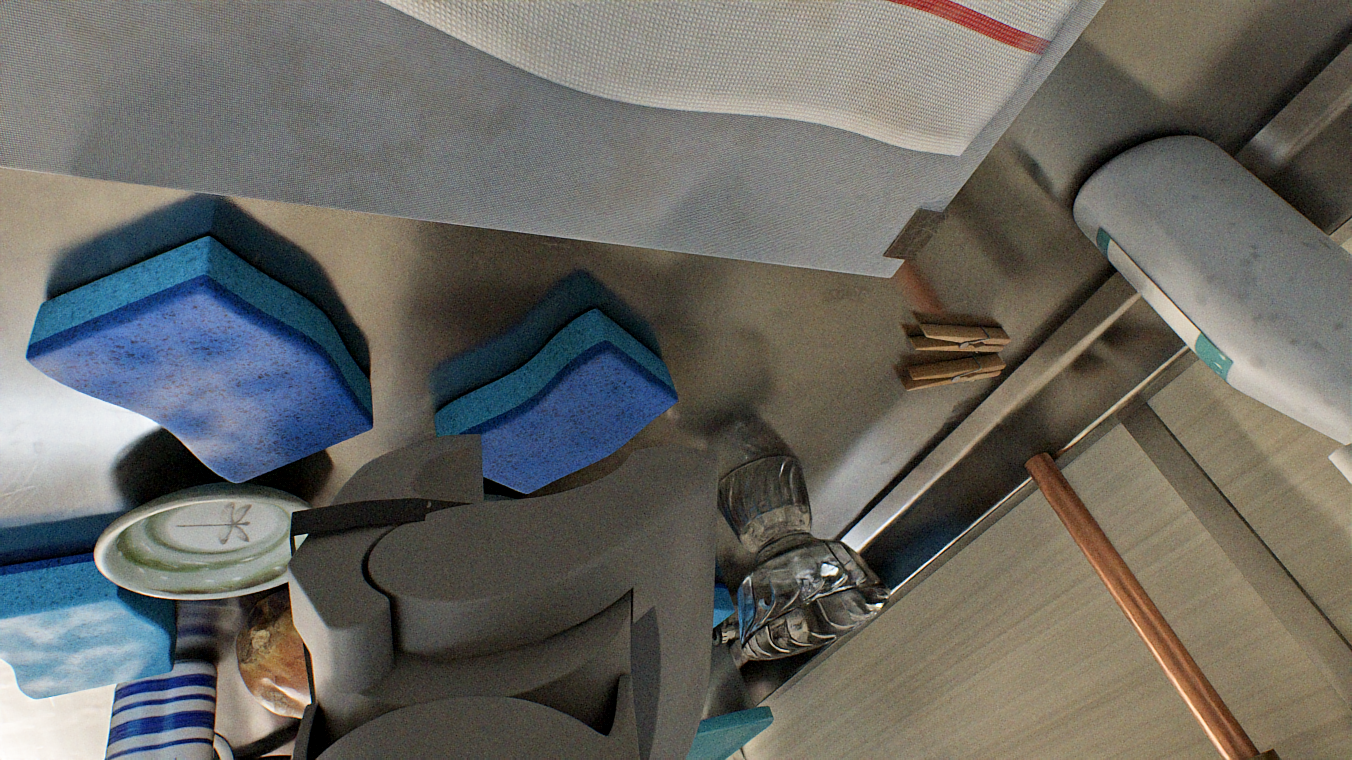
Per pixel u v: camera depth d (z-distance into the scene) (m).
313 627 0.140
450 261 0.302
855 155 0.315
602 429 0.376
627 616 0.159
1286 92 0.386
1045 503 0.544
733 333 0.395
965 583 0.600
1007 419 0.546
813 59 0.271
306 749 0.134
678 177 0.295
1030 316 0.477
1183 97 0.365
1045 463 0.502
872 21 0.268
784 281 0.376
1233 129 0.396
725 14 0.248
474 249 0.301
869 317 0.423
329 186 0.252
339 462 0.375
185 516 0.356
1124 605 0.450
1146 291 0.364
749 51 0.261
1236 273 0.327
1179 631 0.462
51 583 0.353
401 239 0.287
